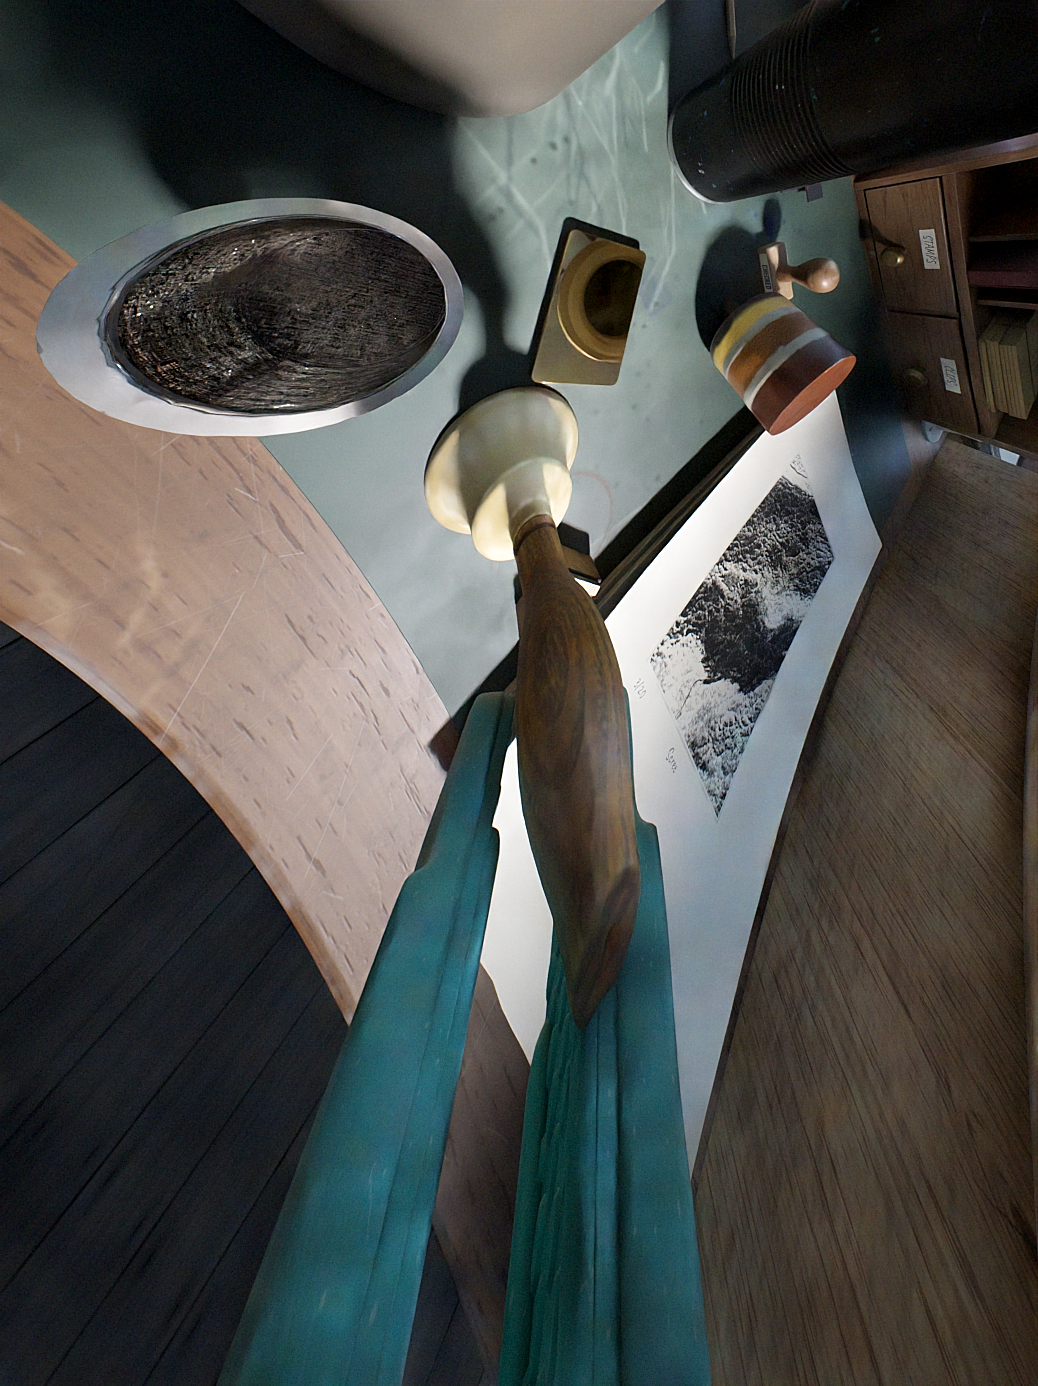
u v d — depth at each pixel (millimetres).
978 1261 298
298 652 163
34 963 630
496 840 81
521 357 207
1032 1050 313
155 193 138
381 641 177
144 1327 730
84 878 636
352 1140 62
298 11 107
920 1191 308
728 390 308
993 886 356
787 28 177
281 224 127
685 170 261
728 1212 320
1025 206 405
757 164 212
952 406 448
